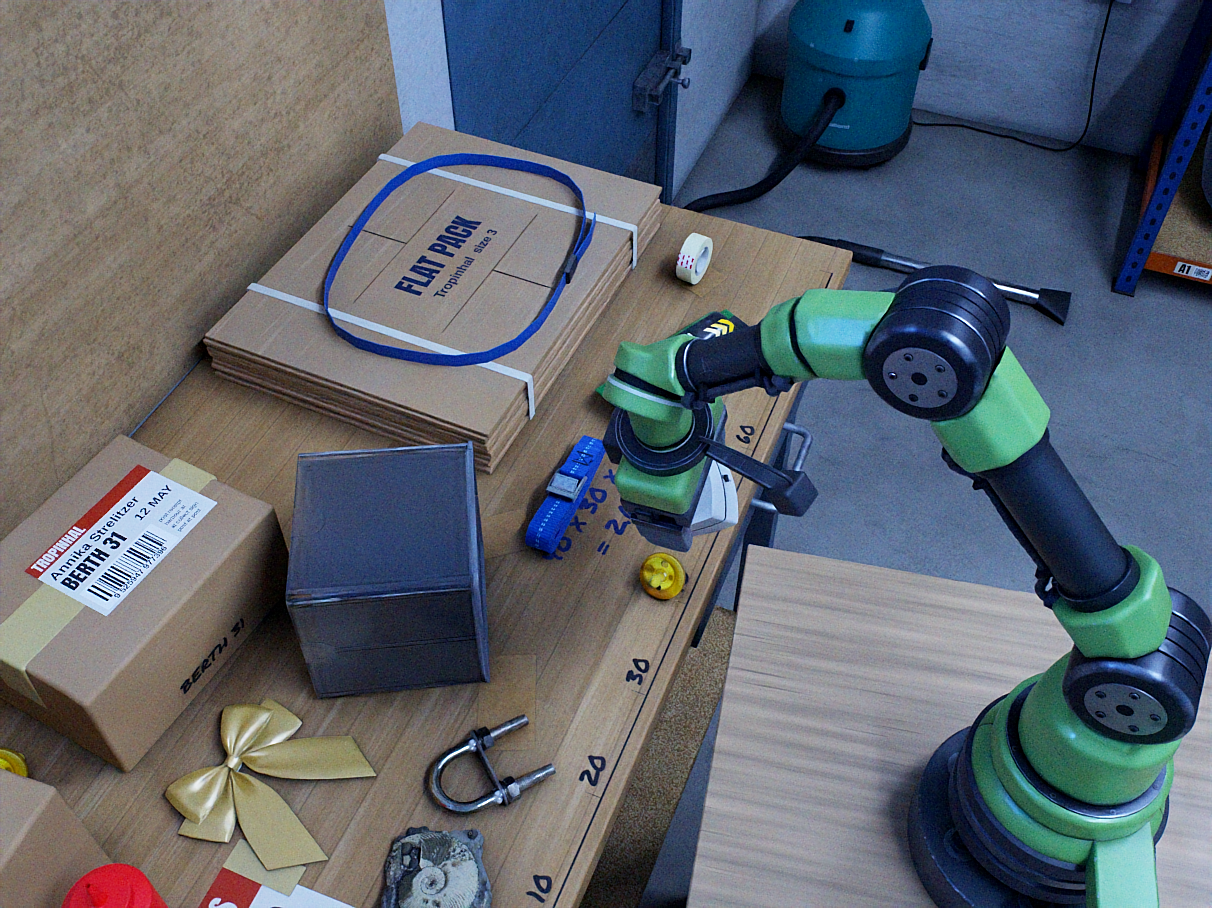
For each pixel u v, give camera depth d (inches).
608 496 45.22
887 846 36.87
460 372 46.61
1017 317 104.70
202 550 38.12
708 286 53.40
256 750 37.72
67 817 32.25
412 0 58.98
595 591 42.29
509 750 38.14
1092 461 93.39
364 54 55.40
